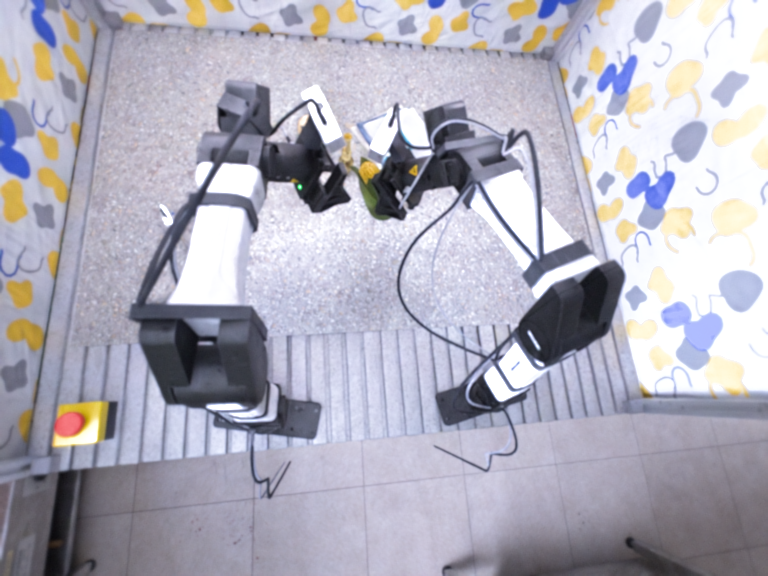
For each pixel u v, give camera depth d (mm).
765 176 607
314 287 811
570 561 1499
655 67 798
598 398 848
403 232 880
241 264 377
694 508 1634
